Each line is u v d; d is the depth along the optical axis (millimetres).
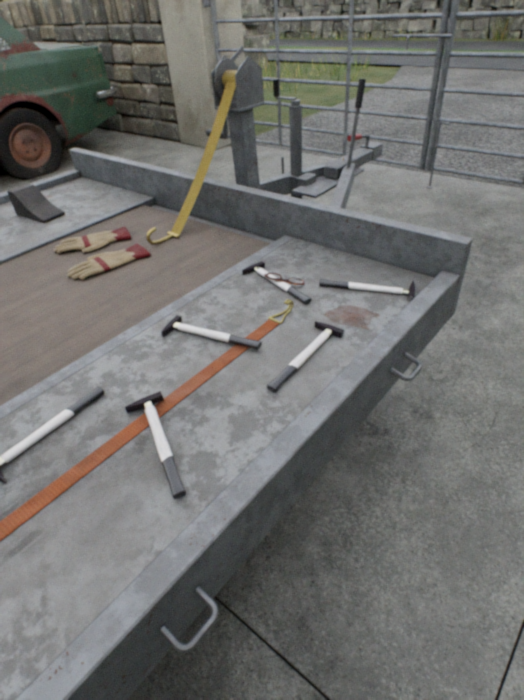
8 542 737
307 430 843
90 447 882
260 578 1162
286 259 1437
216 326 1174
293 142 2177
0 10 4782
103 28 4422
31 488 816
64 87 3871
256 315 1202
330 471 1402
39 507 783
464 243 1194
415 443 1466
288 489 846
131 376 1040
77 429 922
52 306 1324
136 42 4279
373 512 1286
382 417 1561
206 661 1025
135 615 610
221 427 902
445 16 2659
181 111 4321
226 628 1076
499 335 1871
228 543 731
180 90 4195
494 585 1114
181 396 976
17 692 575
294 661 1015
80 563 702
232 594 1135
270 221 1593
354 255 1430
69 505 784
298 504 1320
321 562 1184
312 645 1037
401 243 1311
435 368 1738
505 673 978
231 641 1053
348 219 1384
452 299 1277
